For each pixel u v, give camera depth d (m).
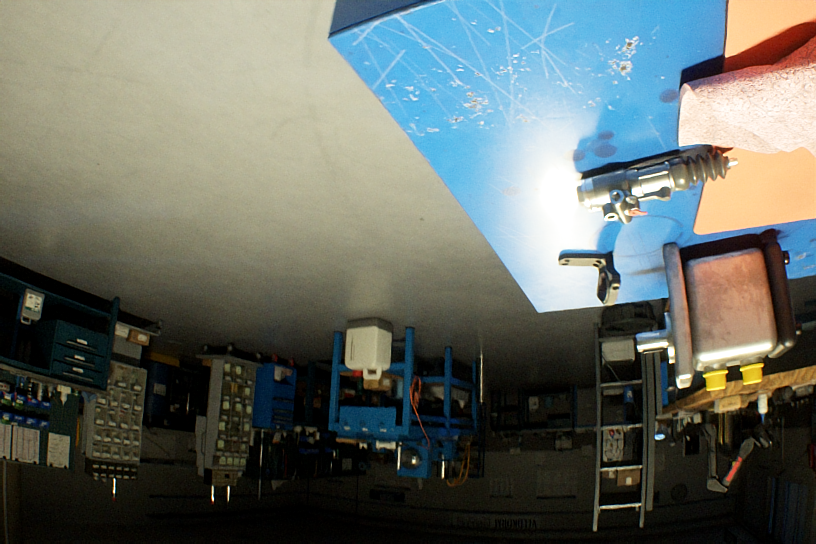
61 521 5.138
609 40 0.176
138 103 1.310
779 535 3.942
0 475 3.565
